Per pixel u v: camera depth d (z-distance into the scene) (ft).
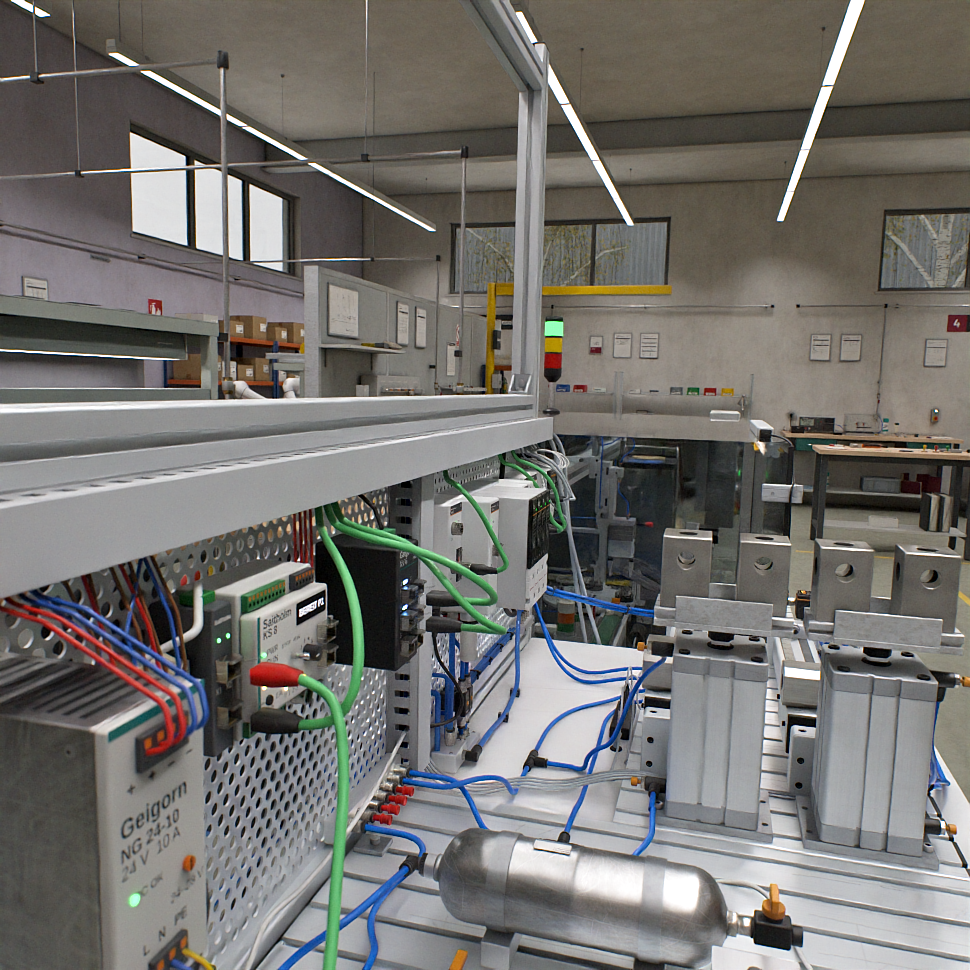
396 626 2.337
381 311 19.749
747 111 25.187
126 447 1.634
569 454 7.658
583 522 10.779
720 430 10.366
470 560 3.298
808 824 2.833
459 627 2.319
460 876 2.131
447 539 3.147
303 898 2.393
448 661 3.770
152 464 1.645
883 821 2.663
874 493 31.750
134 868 1.068
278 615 1.799
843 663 2.739
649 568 9.840
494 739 3.771
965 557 22.855
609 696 4.329
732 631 2.758
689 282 34.473
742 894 2.484
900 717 2.614
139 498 1.419
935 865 2.633
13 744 1.049
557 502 4.369
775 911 1.982
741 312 34.044
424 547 2.980
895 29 19.278
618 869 2.082
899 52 20.570
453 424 3.499
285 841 2.363
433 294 37.581
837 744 2.676
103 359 8.578
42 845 1.055
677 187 34.183
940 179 31.543
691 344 34.730
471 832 2.229
